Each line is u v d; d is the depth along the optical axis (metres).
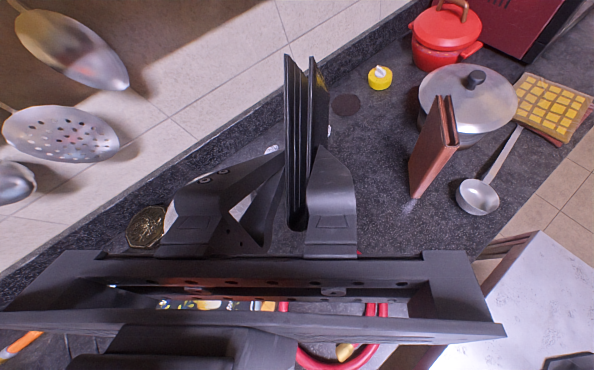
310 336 0.057
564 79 0.502
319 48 0.483
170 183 0.444
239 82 0.414
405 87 0.539
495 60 0.548
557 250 0.415
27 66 0.241
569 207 1.209
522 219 1.206
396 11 0.555
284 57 0.105
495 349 0.363
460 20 0.462
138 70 0.305
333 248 0.066
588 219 1.174
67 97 0.277
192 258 0.068
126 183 0.402
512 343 0.364
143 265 0.066
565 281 0.393
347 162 0.466
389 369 0.992
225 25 0.337
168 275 0.063
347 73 0.576
